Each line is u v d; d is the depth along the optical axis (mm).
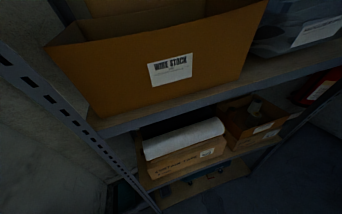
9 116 699
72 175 1026
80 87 300
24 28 515
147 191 772
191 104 393
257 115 772
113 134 373
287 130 865
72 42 354
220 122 704
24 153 760
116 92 333
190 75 365
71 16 492
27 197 731
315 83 1182
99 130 350
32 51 558
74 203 992
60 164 948
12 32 516
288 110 1664
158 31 270
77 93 711
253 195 1281
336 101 1531
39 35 533
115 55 276
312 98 1262
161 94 380
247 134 768
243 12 299
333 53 470
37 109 710
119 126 360
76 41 381
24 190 725
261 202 1247
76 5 507
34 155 803
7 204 662
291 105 1595
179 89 388
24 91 236
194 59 336
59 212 873
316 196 1273
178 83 372
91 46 255
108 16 453
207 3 488
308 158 1479
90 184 1206
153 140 666
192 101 389
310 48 514
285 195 1276
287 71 435
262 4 302
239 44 348
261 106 913
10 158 703
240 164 1378
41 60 582
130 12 463
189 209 1247
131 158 1311
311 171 1398
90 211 1136
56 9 466
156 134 738
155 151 644
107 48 264
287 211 1208
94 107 344
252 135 804
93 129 336
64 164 980
